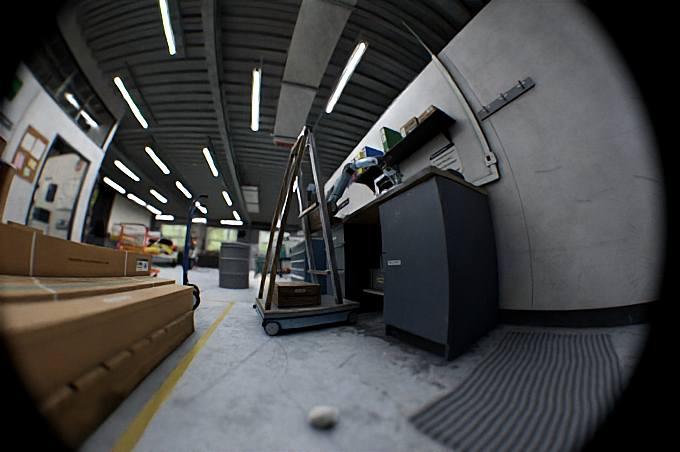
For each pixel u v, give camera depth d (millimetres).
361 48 1783
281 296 1185
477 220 826
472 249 747
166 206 9019
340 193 1633
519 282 685
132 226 7860
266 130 4088
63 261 262
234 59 2100
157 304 544
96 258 477
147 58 1454
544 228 567
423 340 737
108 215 5596
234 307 1645
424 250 793
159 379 346
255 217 12044
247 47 1925
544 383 168
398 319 896
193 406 293
